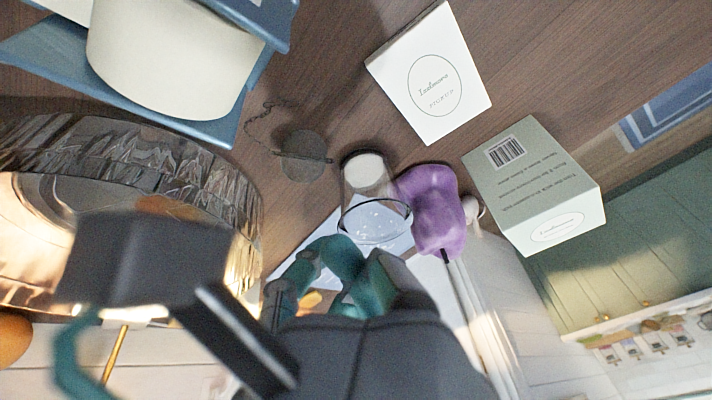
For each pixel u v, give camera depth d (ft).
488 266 6.882
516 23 0.864
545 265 8.103
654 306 6.107
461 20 0.831
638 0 0.874
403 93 0.928
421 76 0.894
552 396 5.221
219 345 0.212
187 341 2.202
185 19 0.430
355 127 1.054
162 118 0.548
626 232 6.964
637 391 7.237
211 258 0.208
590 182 0.898
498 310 5.859
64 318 1.773
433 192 1.170
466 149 1.241
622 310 6.553
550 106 1.136
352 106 0.985
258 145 1.041
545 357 5.971
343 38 0.813
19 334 1.521
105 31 0.451
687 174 6.505
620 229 7.072
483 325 5.370
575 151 6.171
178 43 0.453
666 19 0.937
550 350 6.332
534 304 7.352
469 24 0.843
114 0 0.422
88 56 0.497
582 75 1.049
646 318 6.503
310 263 0.584
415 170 1.225
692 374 6.672
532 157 1.056
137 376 1.913
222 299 0.208
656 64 1.069
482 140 1.216
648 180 7.127
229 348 0.213
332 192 1.306
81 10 0.516
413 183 1.214
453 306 5.821
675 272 6.119
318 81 0.897
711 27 0.989
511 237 1.044
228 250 0.223
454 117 1.039
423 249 1.123
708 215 6.031
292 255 1.639
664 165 6.990
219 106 0.593
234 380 2.248
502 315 5.842
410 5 0.778
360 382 0.238
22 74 0.747
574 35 0.925
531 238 1.080
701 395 6.456
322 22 0.773
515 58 0.952
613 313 6.653
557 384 5.613
